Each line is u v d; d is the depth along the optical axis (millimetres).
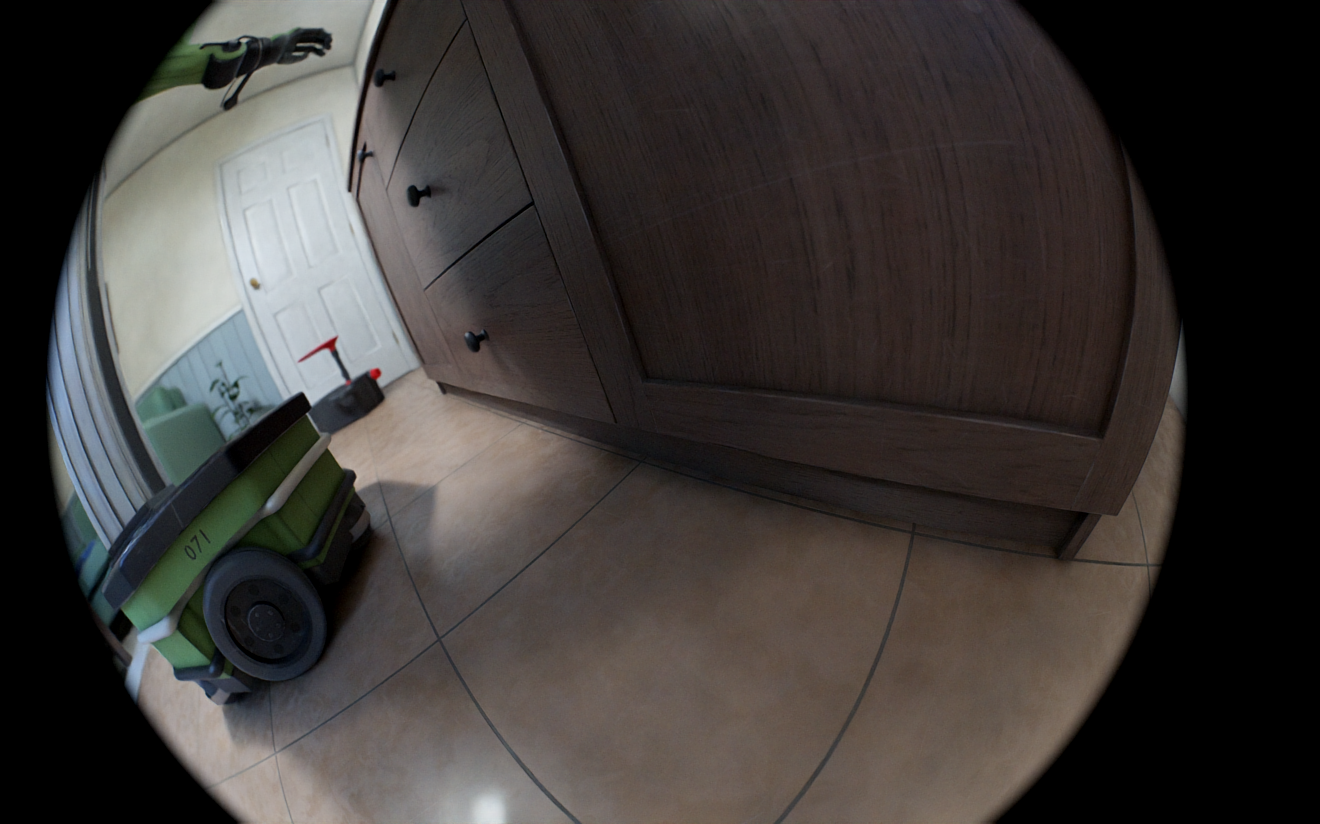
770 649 168
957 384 120
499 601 271
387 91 305
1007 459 101
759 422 225
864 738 87
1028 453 89
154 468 161
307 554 253
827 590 187
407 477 571
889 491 202
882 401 159
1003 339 90
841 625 160
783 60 94
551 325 339
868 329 148
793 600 193
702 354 240
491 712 169
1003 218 66
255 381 1230
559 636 225
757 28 87
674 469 371
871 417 162
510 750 139
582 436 500
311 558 256
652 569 263
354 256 1582
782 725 119
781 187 140
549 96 187
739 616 199
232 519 177
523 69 174
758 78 108
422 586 307
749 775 97
